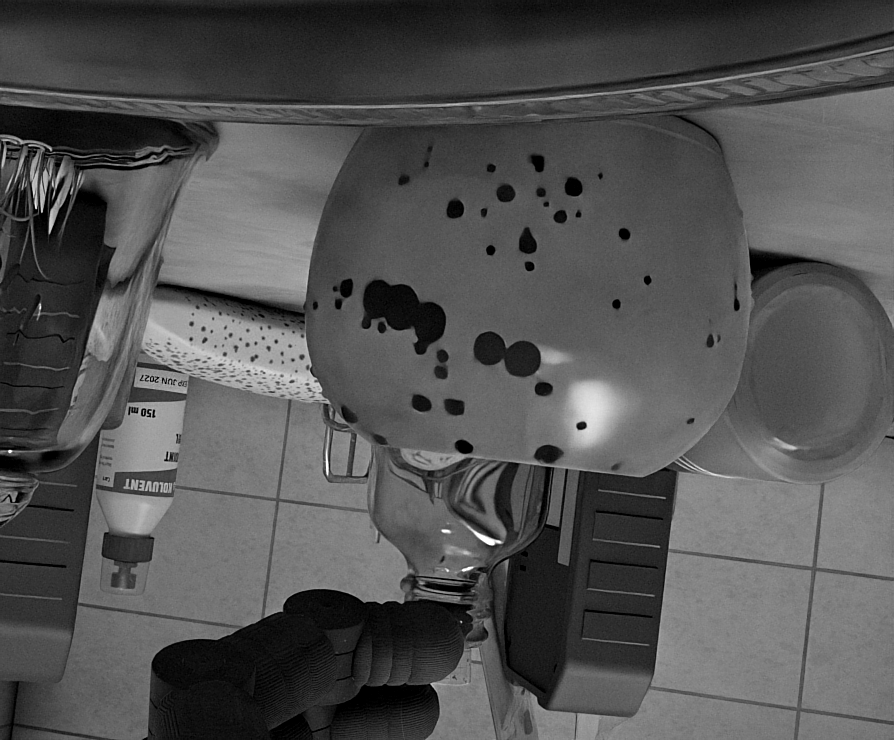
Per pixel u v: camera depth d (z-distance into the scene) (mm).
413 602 236
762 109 197
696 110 166
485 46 167
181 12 180
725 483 1017
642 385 196
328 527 1066
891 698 987
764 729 1001
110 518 943
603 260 191
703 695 1010
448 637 230
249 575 1074
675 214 197
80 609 1096
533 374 192
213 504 1083
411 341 195
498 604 682
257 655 212
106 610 1092
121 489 932
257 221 355
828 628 998
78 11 184
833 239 287
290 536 1071
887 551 994
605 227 192
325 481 1069
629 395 196
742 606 1009
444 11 165
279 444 1077
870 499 999
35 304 225
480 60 168
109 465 937
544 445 200
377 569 1057
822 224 273
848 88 151
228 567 1077
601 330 191
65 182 224
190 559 1083
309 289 216
